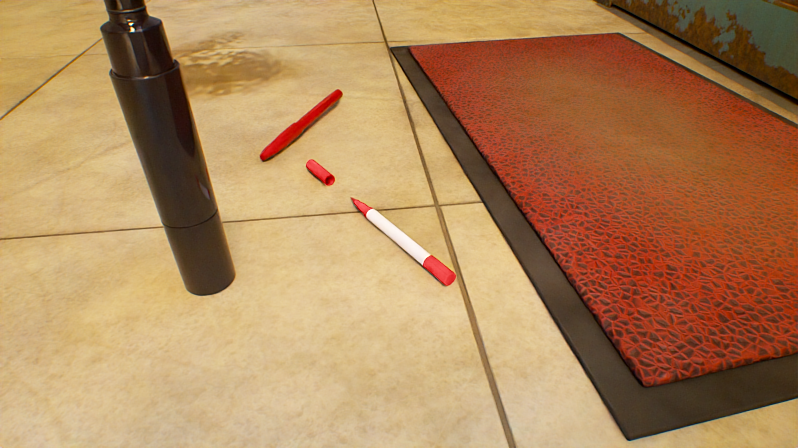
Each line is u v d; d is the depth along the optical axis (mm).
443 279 294
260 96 531
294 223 347
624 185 372
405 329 270
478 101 498
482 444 217
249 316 277
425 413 229
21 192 377
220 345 260
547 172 387
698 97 512
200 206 258
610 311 268
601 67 583
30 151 429
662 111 482
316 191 381
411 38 702
